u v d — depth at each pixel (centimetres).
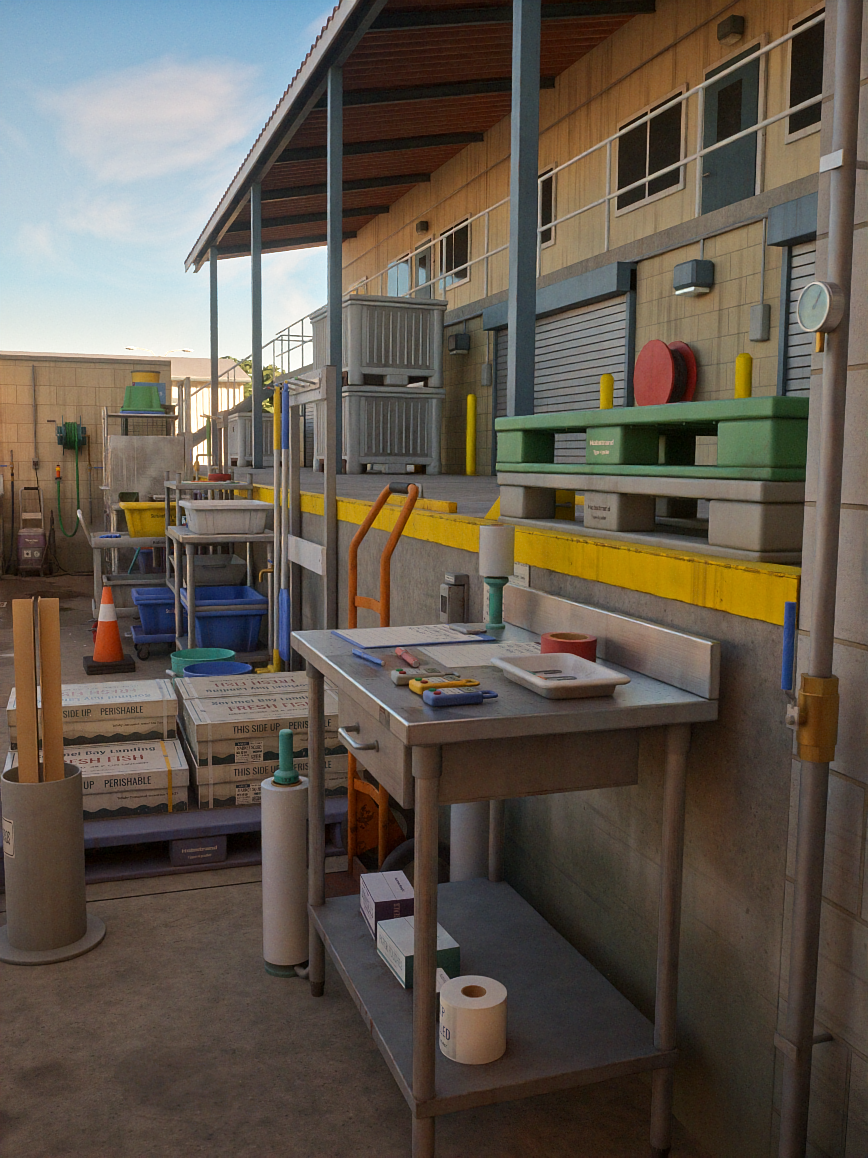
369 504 402.9
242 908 298.0
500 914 242.5
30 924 266.0
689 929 197.8
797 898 155.2
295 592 525.5
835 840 158.8
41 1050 224.6
